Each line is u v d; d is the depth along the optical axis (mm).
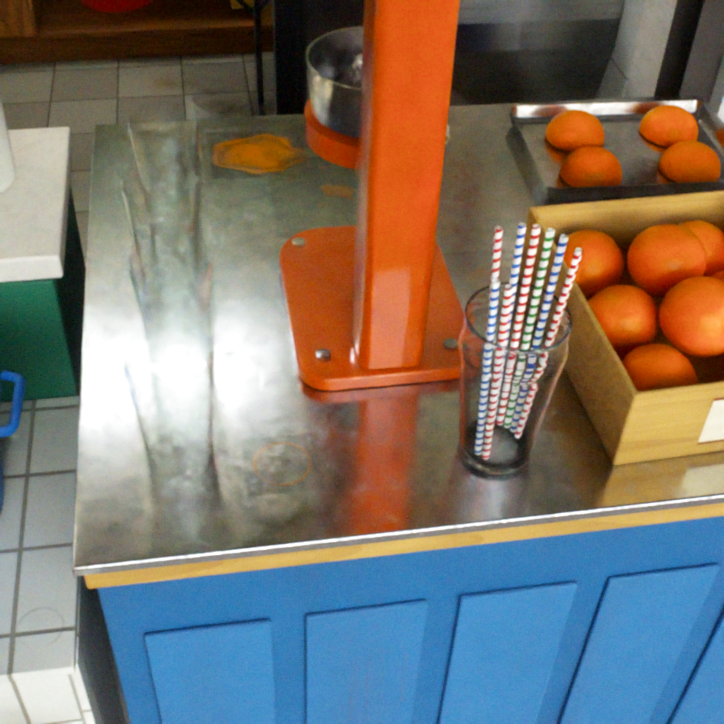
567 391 943
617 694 1092
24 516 1065
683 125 1254
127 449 872
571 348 942
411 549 847
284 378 943
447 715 1060
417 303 882
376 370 931
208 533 810
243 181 1180
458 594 920
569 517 842
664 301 910
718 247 1002
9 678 935
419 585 900
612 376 857
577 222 1031
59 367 1167
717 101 1434
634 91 1700
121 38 3257
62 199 1142
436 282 1029
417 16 704
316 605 894
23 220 1109
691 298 884
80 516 818
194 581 842
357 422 905
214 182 1176
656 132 1261
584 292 994
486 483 858
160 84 3187
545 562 908
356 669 967
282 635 918
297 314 985
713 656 1070
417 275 861
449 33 717
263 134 1258
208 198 1152
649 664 1058
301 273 1032
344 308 994
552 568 916
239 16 3307
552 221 1023
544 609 950
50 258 1065
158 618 869
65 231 1133
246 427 896
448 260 1083
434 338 966
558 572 922
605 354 867
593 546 903
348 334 966
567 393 941
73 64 3265
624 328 919
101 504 827
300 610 896
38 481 1100
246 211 1136
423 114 757
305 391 931
